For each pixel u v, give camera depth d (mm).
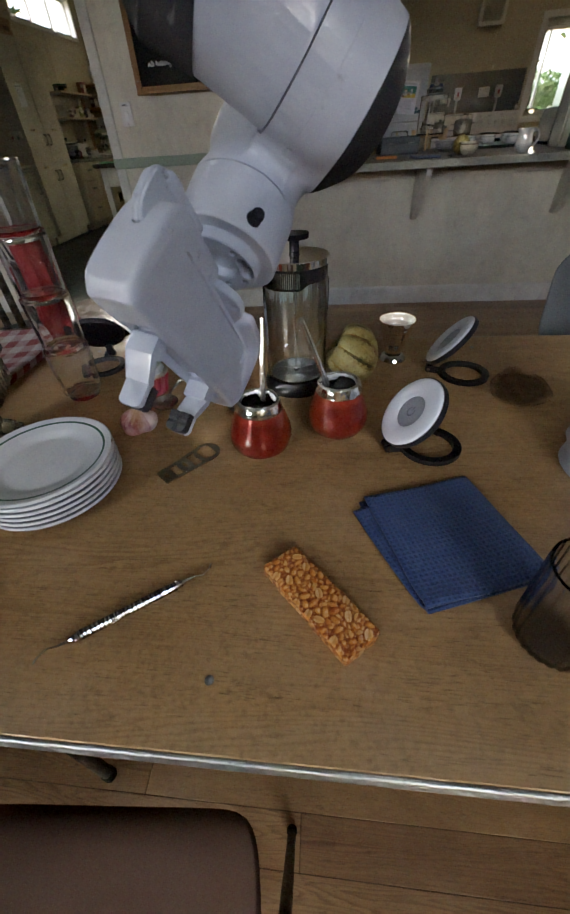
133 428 587
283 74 221
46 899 427
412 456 521
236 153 282
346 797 809
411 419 497
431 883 711
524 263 2746
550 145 2389
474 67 4961
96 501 474
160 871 437
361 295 2974
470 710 301
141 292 215
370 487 491
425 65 4517
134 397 261
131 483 522
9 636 368
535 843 743
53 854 453
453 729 293
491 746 283
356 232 2720
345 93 226
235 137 289
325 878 723
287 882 509
